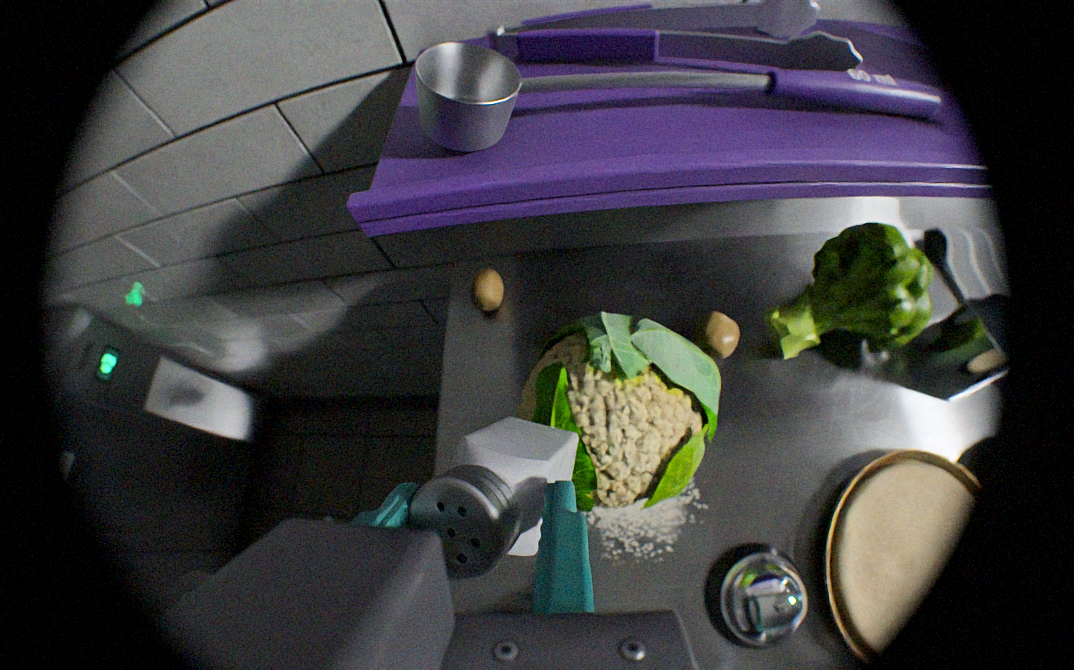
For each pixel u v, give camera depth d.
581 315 0.448
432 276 0.618
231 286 0.631
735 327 0.376
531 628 0.057
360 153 0.392
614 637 0.053
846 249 0.346
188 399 0.978
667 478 0.260
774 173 0.157
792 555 0.296
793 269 0.432
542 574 0.088
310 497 1.270
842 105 0.173
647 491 0.278
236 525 1.070
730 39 0.191
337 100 0.332
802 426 0.349
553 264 0.488
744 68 0.212
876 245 0.288
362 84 0.320
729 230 0.455
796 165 0.152
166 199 0.425
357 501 1.243
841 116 0.181
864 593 0.256
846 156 0.149
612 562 0.324
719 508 0.329
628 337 0.283
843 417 0.344
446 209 0.183
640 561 0.320
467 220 0.190
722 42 0.194
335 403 1.397
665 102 0.203
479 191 0.172
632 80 0.178
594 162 0.166
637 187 0.170
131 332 0.818
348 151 0.389
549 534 0.105
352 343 0.868
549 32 0.219
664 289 0.447
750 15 0.216
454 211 0.186
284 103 0.328
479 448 0.157
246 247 0.531
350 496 1.254
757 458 0.344
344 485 1.276
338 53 0.290
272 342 0.867
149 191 0.408
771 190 0.167
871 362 0.363
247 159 0.385
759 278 0.434
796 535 0.304
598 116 0.204
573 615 0.059
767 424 0.357
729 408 0.371
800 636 0.262
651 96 0.207
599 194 0.176
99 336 0.720
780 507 0.318
